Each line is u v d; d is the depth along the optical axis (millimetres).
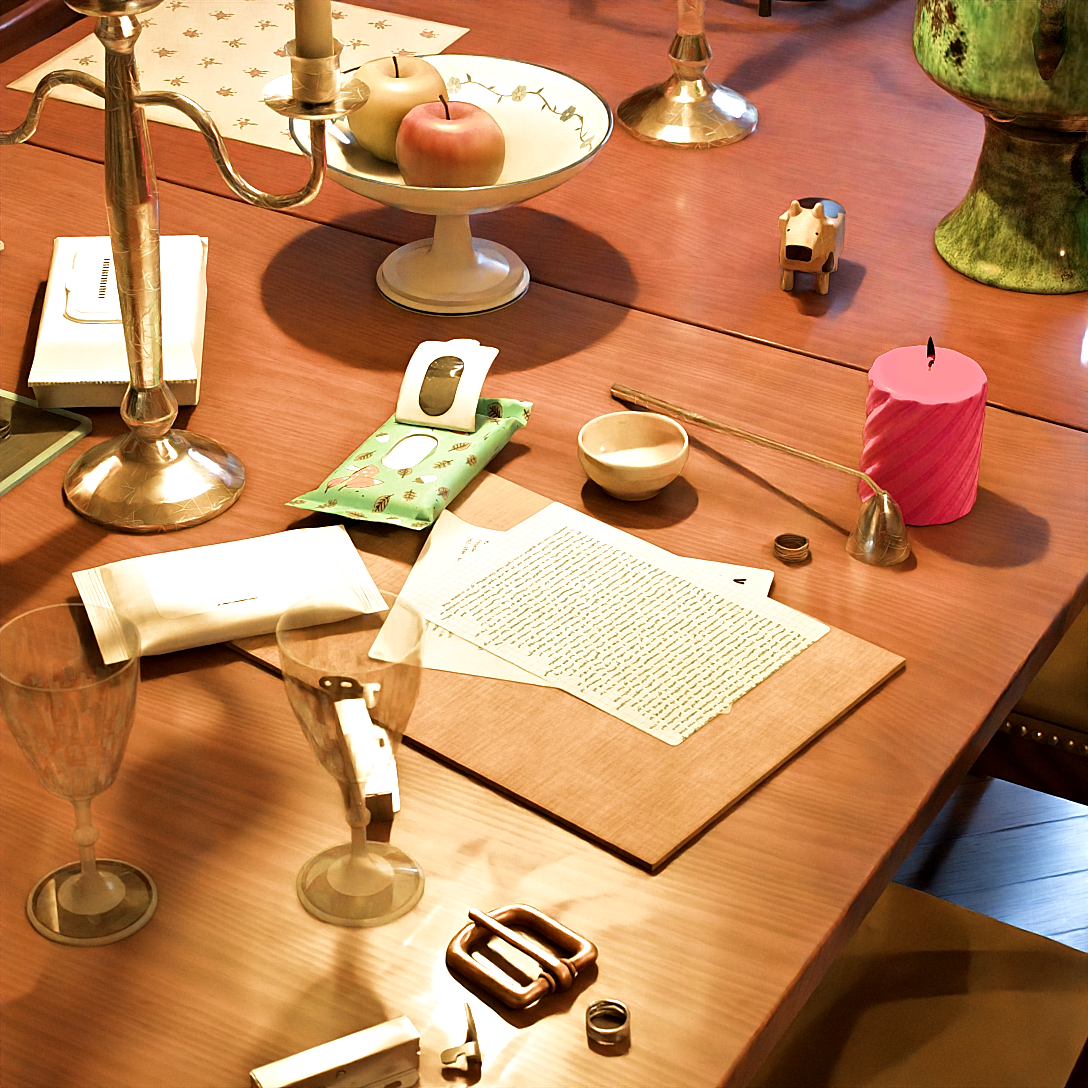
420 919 1373
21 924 1368
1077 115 1837
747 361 1852
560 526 1668
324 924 1370
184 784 1463
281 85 1518
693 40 2131
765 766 1472
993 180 1942
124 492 1676
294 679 1539
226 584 1582
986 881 2551
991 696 1534
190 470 1689
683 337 1880
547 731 1497
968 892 2537
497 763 1473
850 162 2115
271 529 1673
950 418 1640
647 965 1346
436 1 2382
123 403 1677
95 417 1784
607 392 1816
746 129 2149
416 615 1588
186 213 2034
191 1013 1315
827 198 2062
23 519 1681
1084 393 1819
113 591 1588
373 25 2332
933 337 1882
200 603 1566
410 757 1484
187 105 1548
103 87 1571
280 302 1918
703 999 1326
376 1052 1266
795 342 1875
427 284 1916
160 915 1375
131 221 1597
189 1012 1316
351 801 1452
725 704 1517
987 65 1837
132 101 1563
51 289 1826
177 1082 1276
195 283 1844
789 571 1639
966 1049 1703
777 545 1645
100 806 1447
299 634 1572
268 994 1327
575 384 1825
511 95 1959
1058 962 1775
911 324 1898
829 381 1830
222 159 1556
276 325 1890
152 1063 1287
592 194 2065
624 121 2158
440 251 1922
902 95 2222
